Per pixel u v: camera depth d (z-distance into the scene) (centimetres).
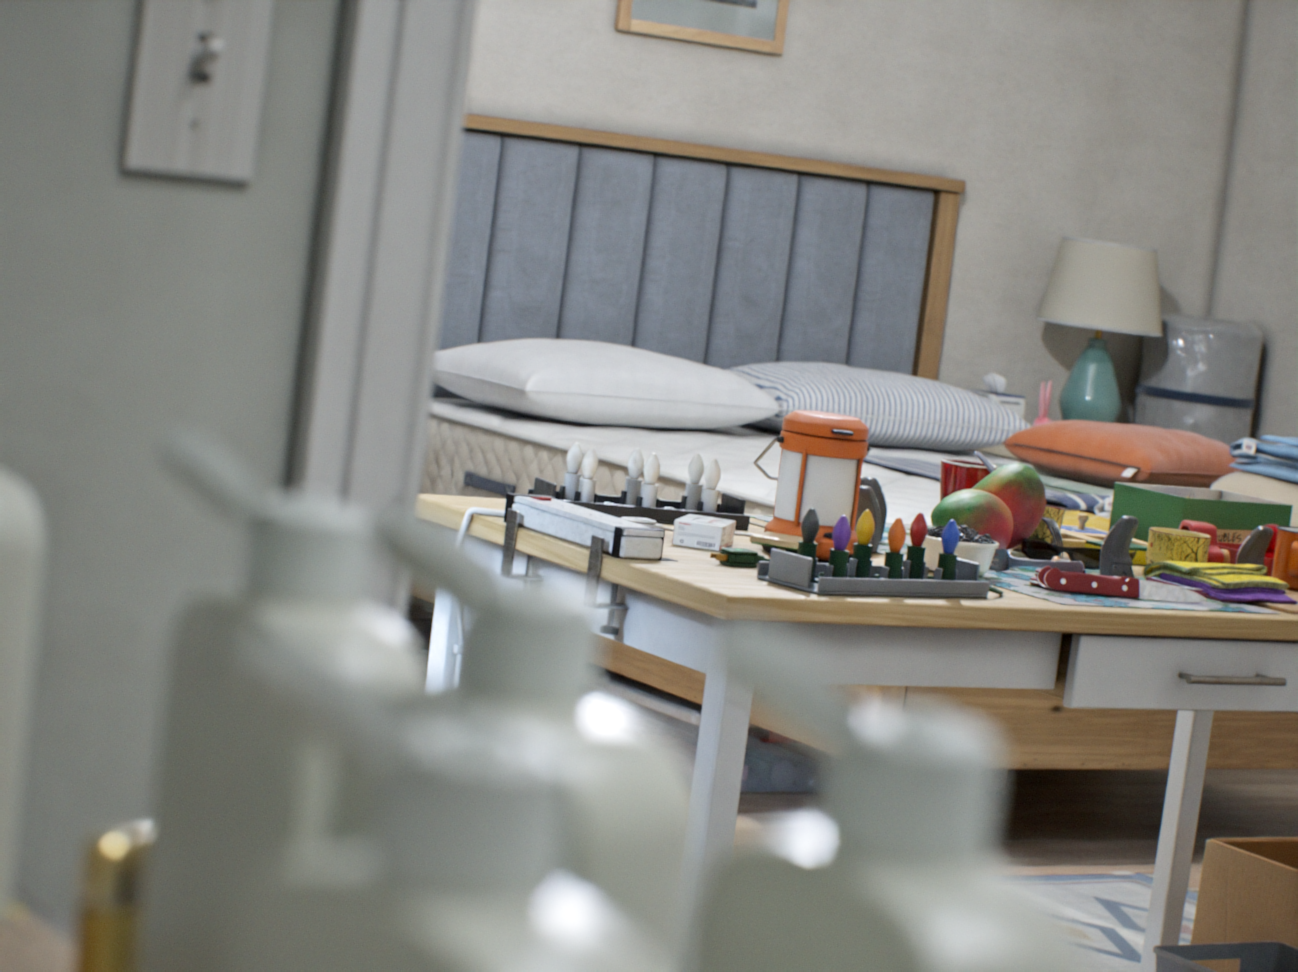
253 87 154.8
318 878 50.7
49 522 153.3
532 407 702.3
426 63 159.1
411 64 158.4
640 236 771.5
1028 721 589.1
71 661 154.9
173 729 81.5
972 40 822.2
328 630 76.7
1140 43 851.7
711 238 781.8
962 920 54.1
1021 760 589.7
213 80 153.7
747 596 348.3
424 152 160.0
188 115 153.3
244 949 52.5
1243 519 460.1
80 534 154.2
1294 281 849.9
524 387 696.5
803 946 56.7
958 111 823.2
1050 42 835.6
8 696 97.6
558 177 756.5
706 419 728.0
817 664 54.2
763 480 631.8
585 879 65.3
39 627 153.8
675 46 775.8
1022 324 844.6
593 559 369.5
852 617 355.8
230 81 154.1
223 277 156.1
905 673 366.6
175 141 153.1
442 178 160.6
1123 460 682.9
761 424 760.1
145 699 157.3
